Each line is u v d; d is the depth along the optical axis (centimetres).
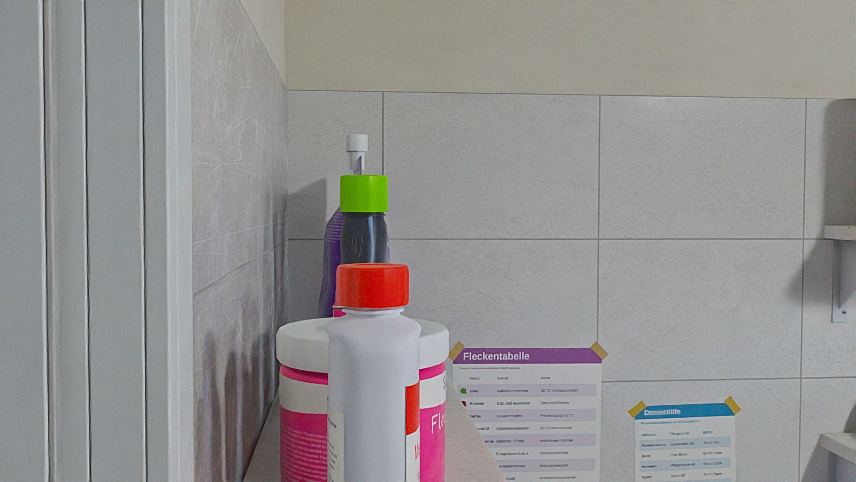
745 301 118.0
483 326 114.4
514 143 114.0
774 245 118.1
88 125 32.9
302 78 111.1
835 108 118.3
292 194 111.3
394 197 112.6
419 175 112.8
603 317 116.1
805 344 119.1
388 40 112.1
